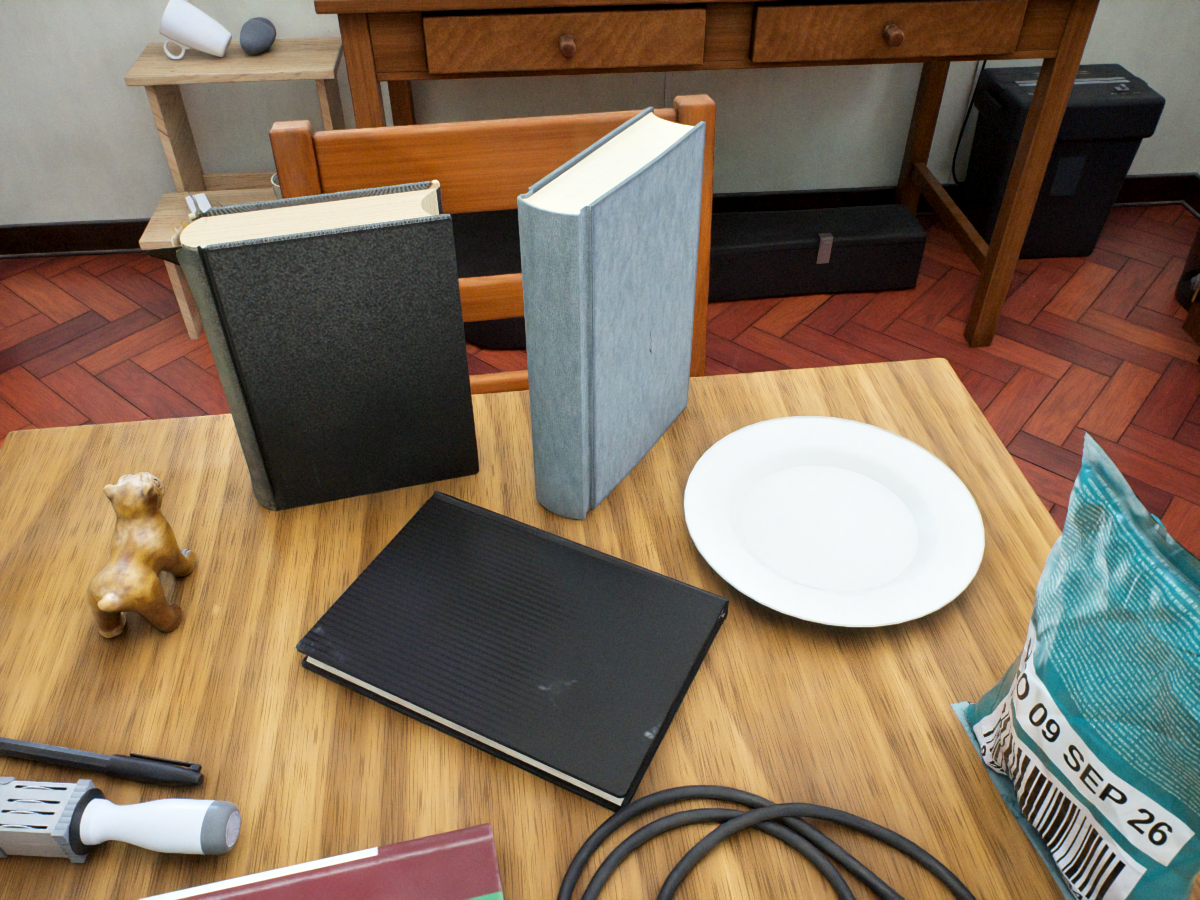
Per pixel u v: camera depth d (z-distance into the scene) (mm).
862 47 1619
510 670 538
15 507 660
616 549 631
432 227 555
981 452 701
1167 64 2322
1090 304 2200
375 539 637
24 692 549
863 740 526
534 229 519
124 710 540
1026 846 481
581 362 566
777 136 2349
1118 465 1796
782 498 659
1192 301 1956
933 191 2233
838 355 2054
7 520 650
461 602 574
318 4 1488
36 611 592
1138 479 1767
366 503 662
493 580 587
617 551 629
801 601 577
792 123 2331
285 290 556
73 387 1972
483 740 521
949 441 710
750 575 593
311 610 593
